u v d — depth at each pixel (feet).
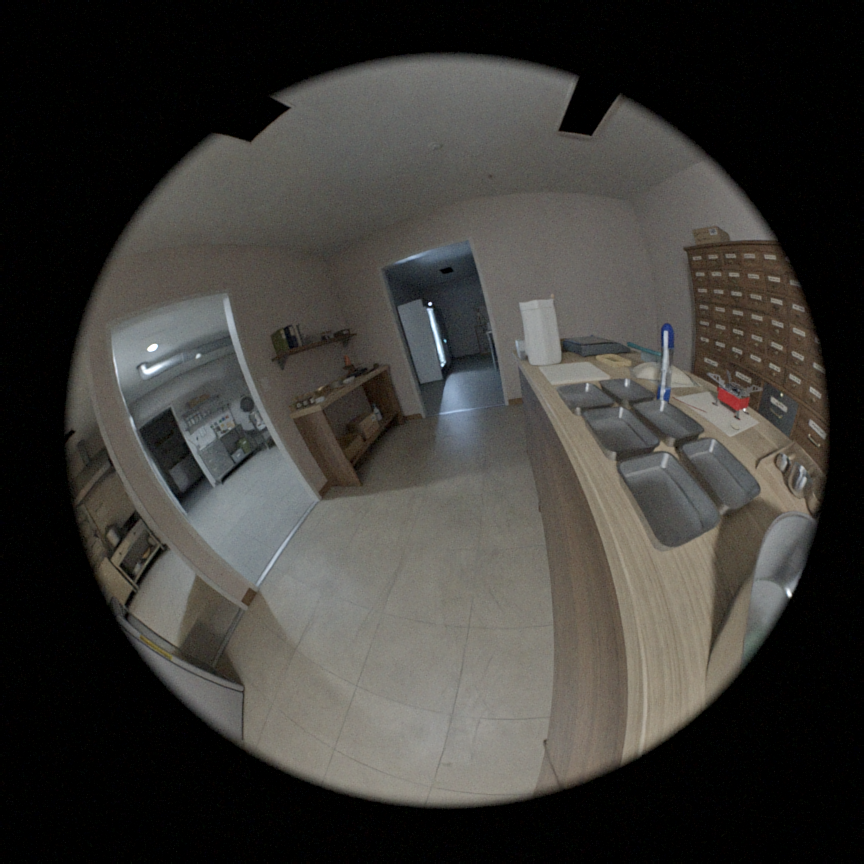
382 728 0.733
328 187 2.420
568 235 4.839
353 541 4.243
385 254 6.358
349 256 6.462
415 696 1.297
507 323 7.148
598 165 1.676
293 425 5.351
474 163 2.662
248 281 3.346
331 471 6.080
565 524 1.734
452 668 1.689
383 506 5.157
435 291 19.336
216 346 6.790
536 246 5.403
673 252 2.729
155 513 1.149
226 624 1.723
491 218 5.113
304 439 5.628
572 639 0.996
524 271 6.020
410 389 9.184
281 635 1.992
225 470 9.511
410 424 9.486
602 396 1.487
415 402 9.460
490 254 5.913
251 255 3.119
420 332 13.672
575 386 1.752
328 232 4.635
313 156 1.151
